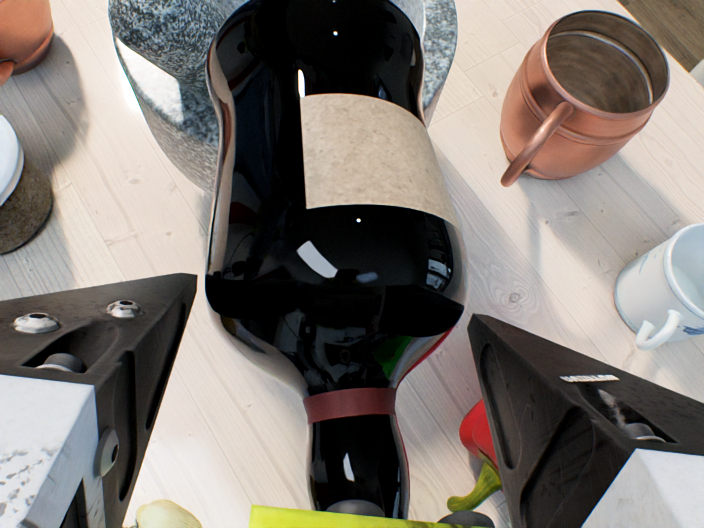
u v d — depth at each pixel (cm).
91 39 42.2
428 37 28.0
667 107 43.9
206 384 34.1
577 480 8.1
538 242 39.0
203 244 37.2
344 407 11.0
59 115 39.7
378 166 11.0
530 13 46.2
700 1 150.8
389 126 11.8
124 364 7.7
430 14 28.5
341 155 10.9
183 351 34.7
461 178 40.3
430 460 33.5
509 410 10.8
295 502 32.2
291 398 34.2
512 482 10.1
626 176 41.4
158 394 10.3
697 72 49.6
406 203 10.8
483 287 37.6
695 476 6.7
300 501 32.2
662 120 43.4
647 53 34.5
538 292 37.7
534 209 39.9
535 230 39.3
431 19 28.4
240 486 32.3
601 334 37.0
